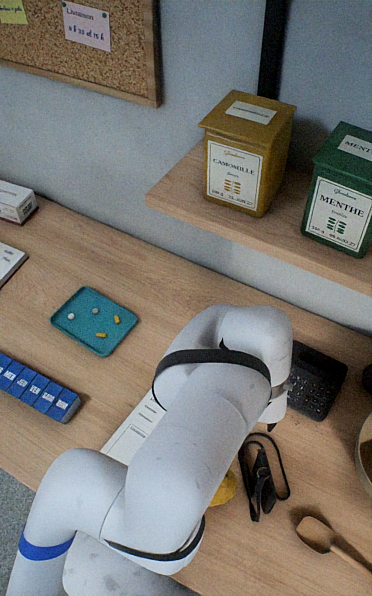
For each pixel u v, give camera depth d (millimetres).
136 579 696
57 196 1120
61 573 473
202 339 529
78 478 422
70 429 763
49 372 831
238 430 427
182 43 674
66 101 875
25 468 710
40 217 1097
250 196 618
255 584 623
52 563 443
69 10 701
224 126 555
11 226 1071
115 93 780
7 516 1395
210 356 482
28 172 1109
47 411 754
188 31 655
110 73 759
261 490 625
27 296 940
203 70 692
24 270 986
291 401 817
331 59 590
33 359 846
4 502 1424
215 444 396
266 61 620
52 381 791
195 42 664
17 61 838
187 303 958
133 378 838
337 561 649
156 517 356
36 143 1013
